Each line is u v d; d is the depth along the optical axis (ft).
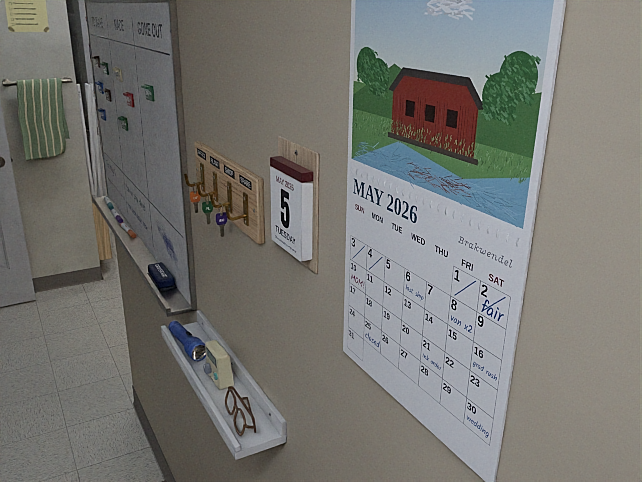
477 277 1.908
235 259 4.019
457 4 1.773
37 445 8.518
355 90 2.340
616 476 1.587
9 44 11.287
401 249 2.254
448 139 1.914
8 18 11.137
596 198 1.502
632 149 1.394
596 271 1.538
